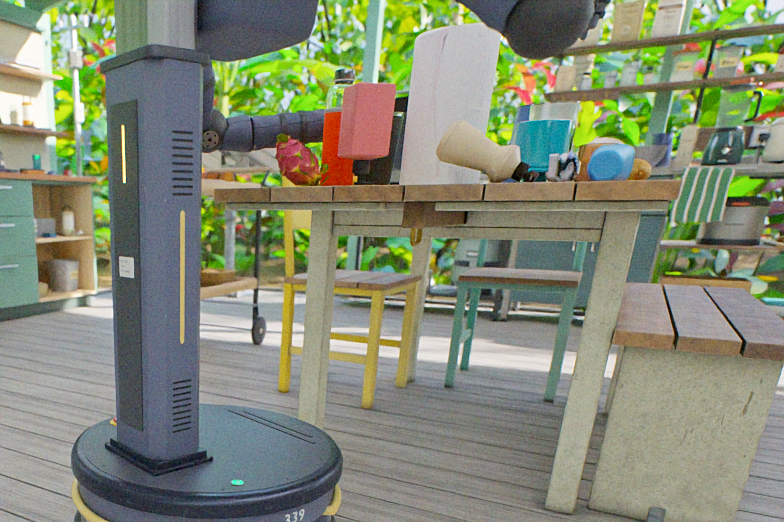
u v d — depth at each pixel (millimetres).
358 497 1626
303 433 1303
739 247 3355
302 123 1428
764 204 3335
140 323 1060
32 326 3956
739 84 3250
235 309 4597
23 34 4301
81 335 3676
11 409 2336
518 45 781
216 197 1360
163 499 1032
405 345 2547
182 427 1119
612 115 5013
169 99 936
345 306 4727
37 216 4701
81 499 1206
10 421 2205
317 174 1312
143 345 1068
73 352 3248
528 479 1730
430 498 1619
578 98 3820
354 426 2149
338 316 4299
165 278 1017
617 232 1330
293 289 2396
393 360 3069
